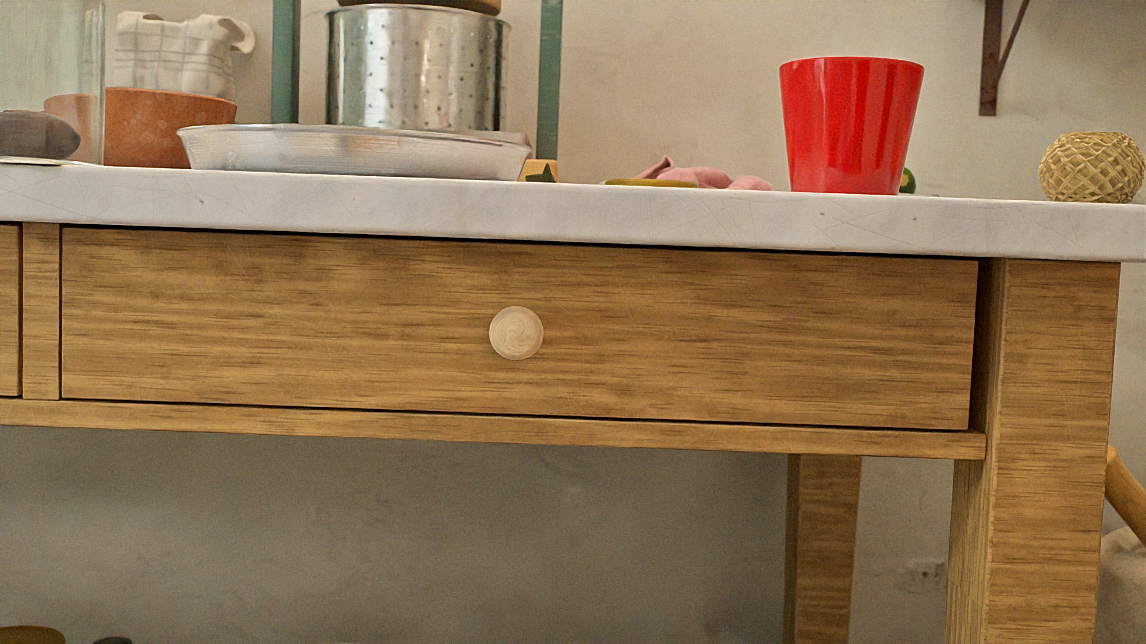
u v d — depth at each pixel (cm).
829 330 73.6
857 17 142.5
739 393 73.9
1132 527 120.1
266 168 70.5
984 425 75.0
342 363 73.6
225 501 146.8
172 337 73.5
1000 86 143.1
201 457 146.4
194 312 73.4
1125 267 144.9
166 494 146.7
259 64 142.7
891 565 147.6
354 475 146.6
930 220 67.6
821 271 73.3
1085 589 73.9
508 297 73.4
